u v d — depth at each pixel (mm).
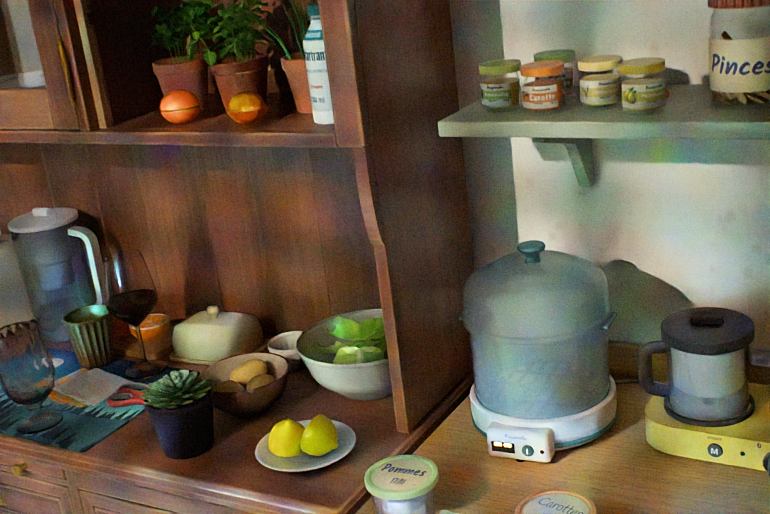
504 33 1609
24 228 2015
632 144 1569
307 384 1786
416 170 1551
